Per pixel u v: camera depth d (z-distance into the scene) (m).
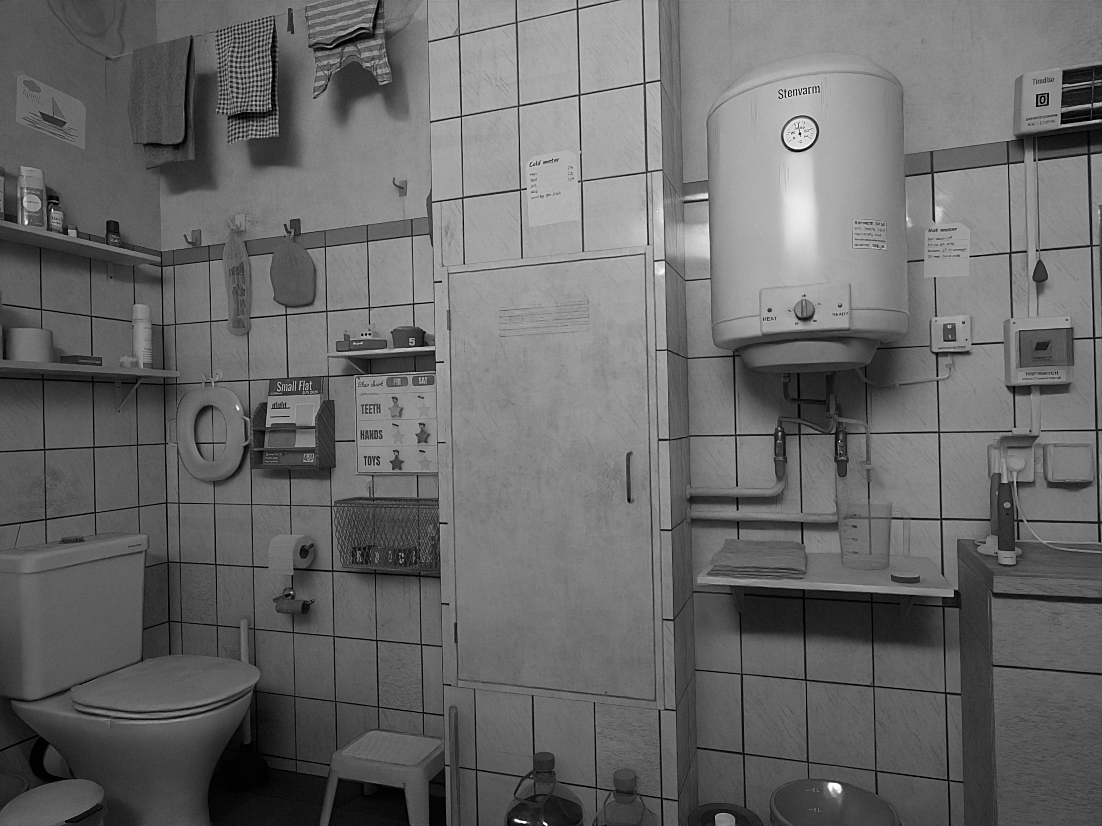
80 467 2.263
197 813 1.980
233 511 2.459
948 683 1.738
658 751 1.690
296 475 2.371
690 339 1.941
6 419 2.060
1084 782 1.348
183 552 2.533
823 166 1.428
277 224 2.394
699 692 1.936
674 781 1.677
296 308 2.369
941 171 1.740
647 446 1.691
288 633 2.385
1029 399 1.680
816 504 1.836
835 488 1.821
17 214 2.053
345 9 2.054
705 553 1.930
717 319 1.601
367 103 2.276
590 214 1.741
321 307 2.337
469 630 1.847
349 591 2.305
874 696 1.794
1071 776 1.355
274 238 2.398
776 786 1.871
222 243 2.471
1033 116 1.586
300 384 2.333
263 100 2.152
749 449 1.891
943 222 1.738
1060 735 1.361
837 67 1.427
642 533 1.696
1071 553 1.522
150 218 2.523
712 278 1.631
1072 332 1.651
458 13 1.858
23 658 1.938
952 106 1.731
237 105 2.167
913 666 1.763
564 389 1.759
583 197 1.746
